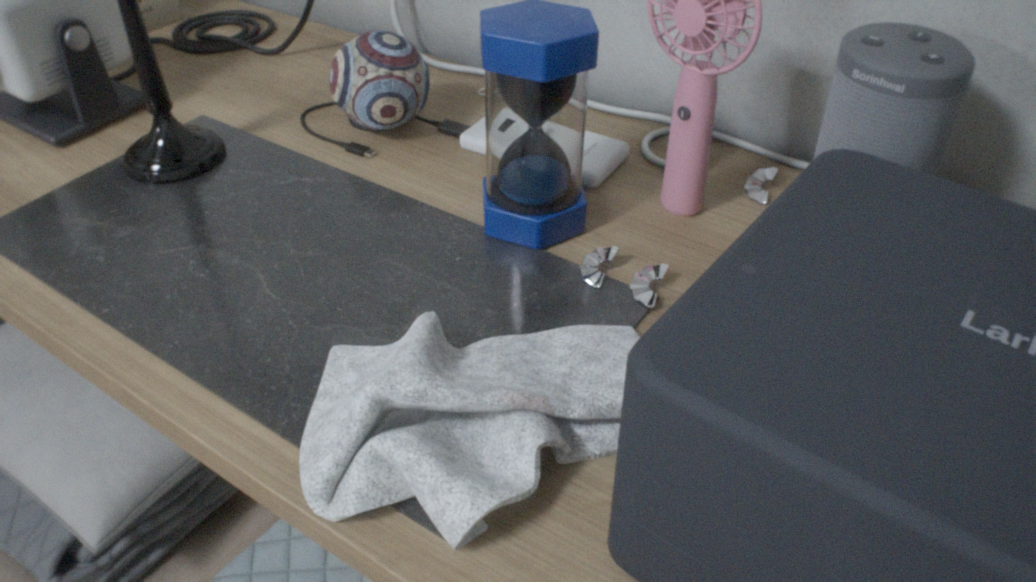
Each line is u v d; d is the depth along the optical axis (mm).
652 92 768
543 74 523
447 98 808
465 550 417
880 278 361
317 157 722
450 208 657
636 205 659
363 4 924
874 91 504
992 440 289
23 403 1152
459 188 680
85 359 527
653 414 322
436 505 410
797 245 380
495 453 448
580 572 406
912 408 301
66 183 689
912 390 308
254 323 548
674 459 328
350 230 630
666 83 754
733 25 524
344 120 775
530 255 604
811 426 295
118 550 1112
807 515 295
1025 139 599
